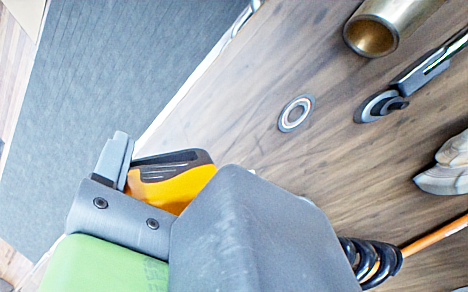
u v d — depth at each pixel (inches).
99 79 32.17
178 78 29.62
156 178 3.90
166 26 26.41
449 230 9.65
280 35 7.36
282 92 8.35
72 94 34.57
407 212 10.09
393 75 7.31
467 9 6.11
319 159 9.56
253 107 8.90
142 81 30.92
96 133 37.96
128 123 35.40
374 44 6.76
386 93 7.34
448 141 7.88
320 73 7.73
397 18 5.58
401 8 5.48
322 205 10.89
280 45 7.52
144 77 30.53
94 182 2.02
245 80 8.39
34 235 64.31
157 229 2.05
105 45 29.21
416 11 5.45
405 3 5.41
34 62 32.96
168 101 31.87
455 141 7.42
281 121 8.81
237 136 9.78
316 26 7.02
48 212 55.63
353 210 10.67
